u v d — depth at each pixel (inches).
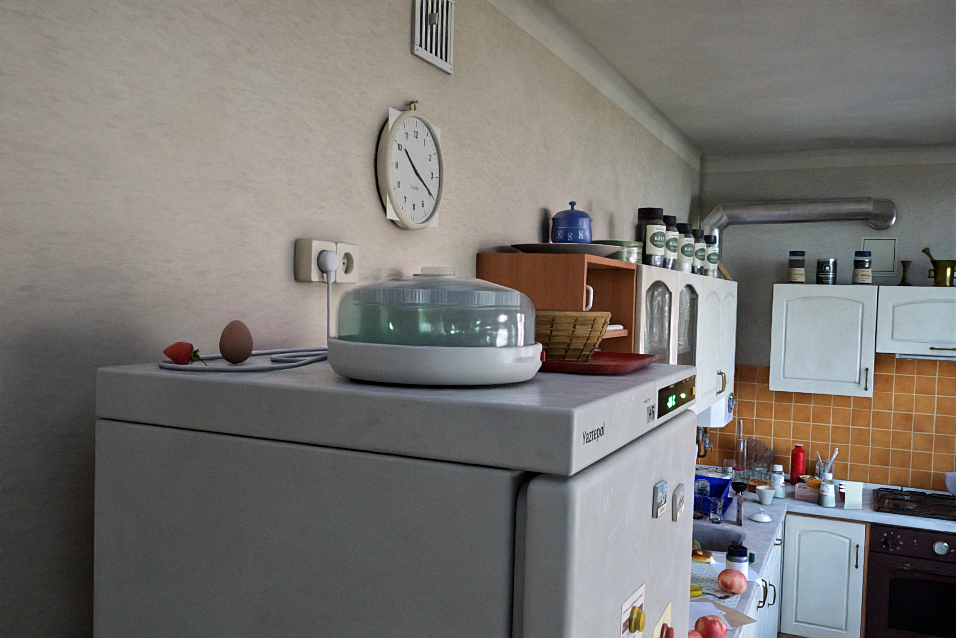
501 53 86.74
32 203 38.85
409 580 31.98
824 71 118.90
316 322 59.44
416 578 31.84
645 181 144.57
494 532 30.40
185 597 36.86
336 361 35.70
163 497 37.27
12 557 38.71
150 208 45.24
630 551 36.45
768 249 184.49
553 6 95.61
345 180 61.96
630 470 35.82
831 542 159.44
